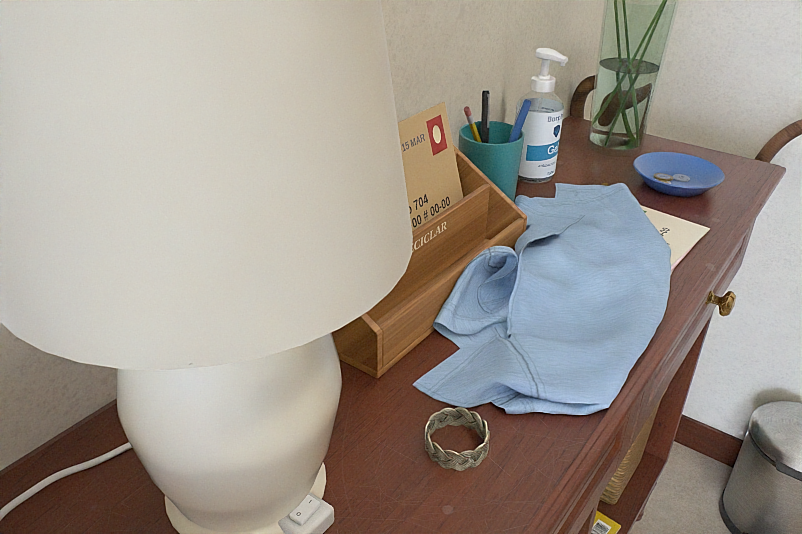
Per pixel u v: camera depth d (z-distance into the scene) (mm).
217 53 258
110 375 583
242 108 269
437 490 510
